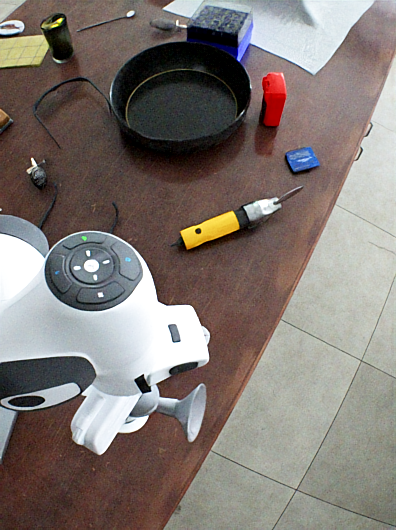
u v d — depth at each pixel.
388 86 2.186
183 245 0.899
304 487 1.544
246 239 0.905
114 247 0.309
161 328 0.428
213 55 0.999
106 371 0.360
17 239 0.352
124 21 1.124
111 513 0.726
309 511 1.510
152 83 1.031
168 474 0.756
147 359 0.382
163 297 0.864
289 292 0.872
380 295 1.797
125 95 1.002
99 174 0.949
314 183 0.951
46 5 1.171
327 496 1.530
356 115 1.019
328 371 1.695
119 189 0.937
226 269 0.884
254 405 1.651
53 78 1.048
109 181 0.944
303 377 1.687
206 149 0.973
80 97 1.023
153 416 0.791
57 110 1.010
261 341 0.840
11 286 0.320
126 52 1.077
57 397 0.325
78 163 0.959
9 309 0.294
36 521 0.709
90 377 0.334
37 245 0.369
